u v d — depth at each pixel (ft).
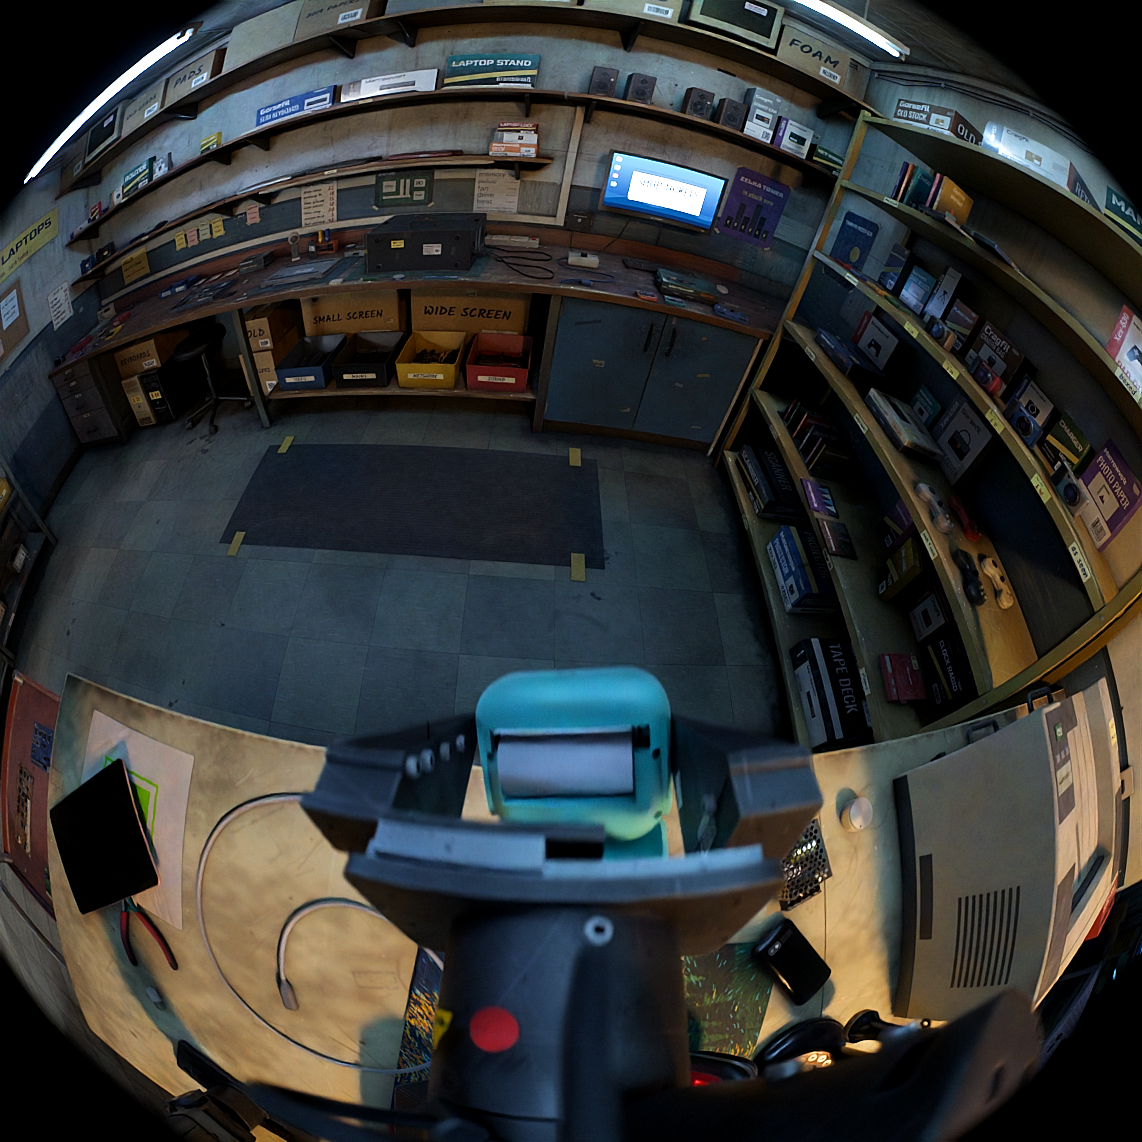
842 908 1.113
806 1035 0.757
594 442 6.806
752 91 2.814
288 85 2.168
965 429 2.972
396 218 4.576
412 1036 0.744
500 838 0.296
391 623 4.704
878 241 3.785
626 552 5.717
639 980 0.218
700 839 0.417
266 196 3.990
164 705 3.555
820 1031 0.759
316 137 3.402
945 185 1.575
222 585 4.525
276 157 3.456
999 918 0.588
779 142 3.519
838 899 1.135
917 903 1.017
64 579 3.822
